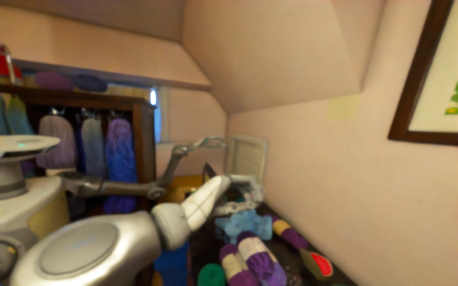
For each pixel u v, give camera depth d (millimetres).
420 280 352
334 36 406
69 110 999
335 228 538
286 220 772
